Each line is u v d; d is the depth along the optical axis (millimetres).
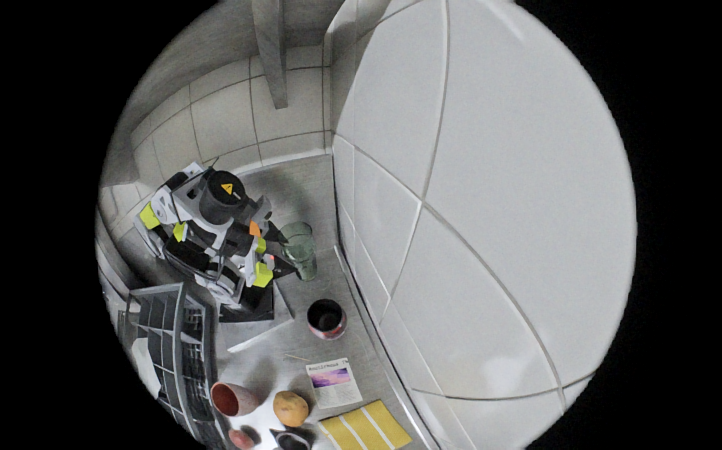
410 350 180
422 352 148
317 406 198
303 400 188
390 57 82
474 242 74
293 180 351
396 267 174
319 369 268
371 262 260
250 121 243
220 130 219
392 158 130
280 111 258
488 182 58
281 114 264
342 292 424
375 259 236
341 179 328
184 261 191
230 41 59
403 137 108
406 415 186
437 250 105
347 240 415
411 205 123
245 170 305
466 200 73
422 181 103
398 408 202
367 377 262
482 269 71
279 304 365
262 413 149
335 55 183
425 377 147
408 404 202
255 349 274
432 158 91
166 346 112
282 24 67
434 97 68
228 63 124
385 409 194
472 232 74
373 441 132
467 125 58
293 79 222
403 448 111
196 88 119
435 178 91
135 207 132
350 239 376
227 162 271
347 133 225
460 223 81
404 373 223
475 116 52
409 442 123
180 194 113
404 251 149
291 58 186
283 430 128
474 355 75
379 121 132
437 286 111
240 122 233
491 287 65
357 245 323
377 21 66
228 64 128
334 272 470
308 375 253
